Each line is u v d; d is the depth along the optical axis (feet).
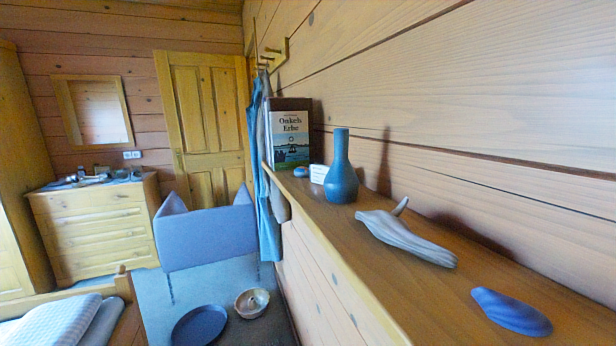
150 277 6.853
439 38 0.989
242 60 7.878
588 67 0.598
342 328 2.395
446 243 0.923
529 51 0.708
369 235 1.000
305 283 3.655
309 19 2.317
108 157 7.422
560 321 0.575
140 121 7.501
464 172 0.949
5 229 5.460
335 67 1.908
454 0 0.910
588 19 0.589
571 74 0.629
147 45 7.136
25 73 6.371
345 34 1.704
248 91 8.300
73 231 6.335
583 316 0.586
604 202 0.598
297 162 2.237
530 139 0.730
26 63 6.335
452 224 1.029
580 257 0.652
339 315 2.434
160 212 5.562
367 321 1.871
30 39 6.261
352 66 1.662
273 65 3.829
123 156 7.552
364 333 1.943
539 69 0.691
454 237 0.964
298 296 4.256
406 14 1.144
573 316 0.587
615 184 0.577
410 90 1.174
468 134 0.916
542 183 0.714
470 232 0.953
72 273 6.538
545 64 0.677
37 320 3.168
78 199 6.210
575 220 0.653
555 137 0.674
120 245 6.797
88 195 6.266
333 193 1.334
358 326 2.036
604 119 0.583
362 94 1.582
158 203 7.841
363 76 1.547
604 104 0.580
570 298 0.642
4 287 5.696
